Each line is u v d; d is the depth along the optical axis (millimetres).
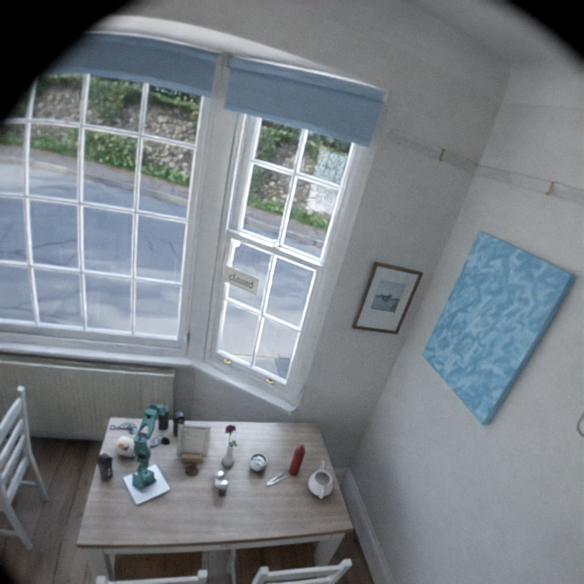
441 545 1618
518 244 1370
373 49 1236
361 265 1743
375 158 1477
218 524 1410
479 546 1400
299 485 1704
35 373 1902
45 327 1930
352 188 1544
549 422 1177
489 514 1377
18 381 1894
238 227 1898
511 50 1134
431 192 1628
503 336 1363
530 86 1279
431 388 1823
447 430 1679
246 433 1900
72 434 2209
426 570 1692
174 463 1602
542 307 1202
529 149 1324
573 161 1133
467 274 1584
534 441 1226
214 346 2217
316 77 1337
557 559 1063
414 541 1815
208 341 2194
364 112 1361
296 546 1722
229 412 2382
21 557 1559
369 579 2109
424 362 1899
